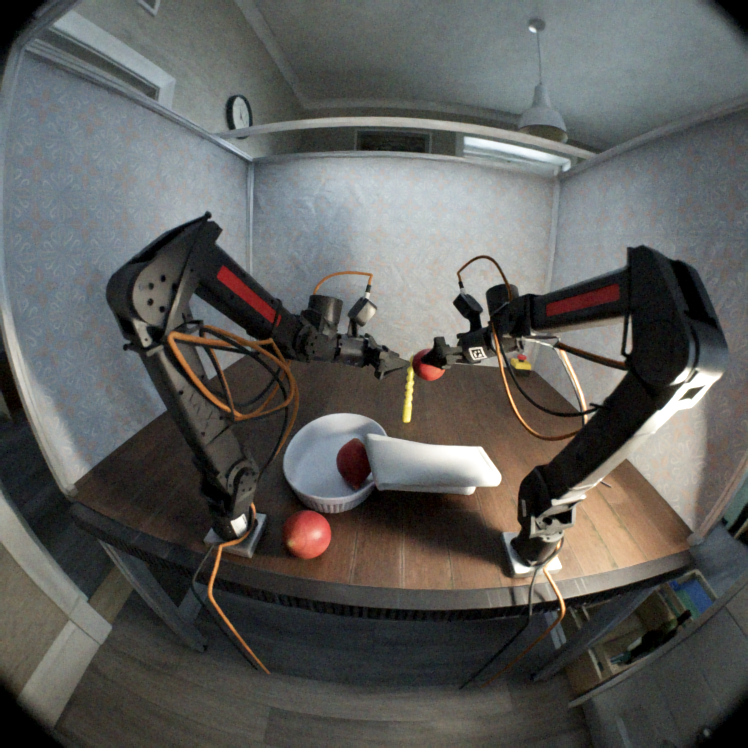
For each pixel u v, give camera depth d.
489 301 0.498
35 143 0.221
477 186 0.994
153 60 0.624
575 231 0.873
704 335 0.148
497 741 0.437
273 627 0.817
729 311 0.324
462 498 0.510
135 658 0.542
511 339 0.460
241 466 0.356
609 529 0.403
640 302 0.188
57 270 0.349
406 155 0.955
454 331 1.199
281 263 1.144
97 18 0.305
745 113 0.177
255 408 0.787
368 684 0.653
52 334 0.358
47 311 0.341
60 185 0.305
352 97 2.321
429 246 1.090
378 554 0.392
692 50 0.617
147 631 0.656
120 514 0.371
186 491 0.461
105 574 0.802
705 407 0.378
